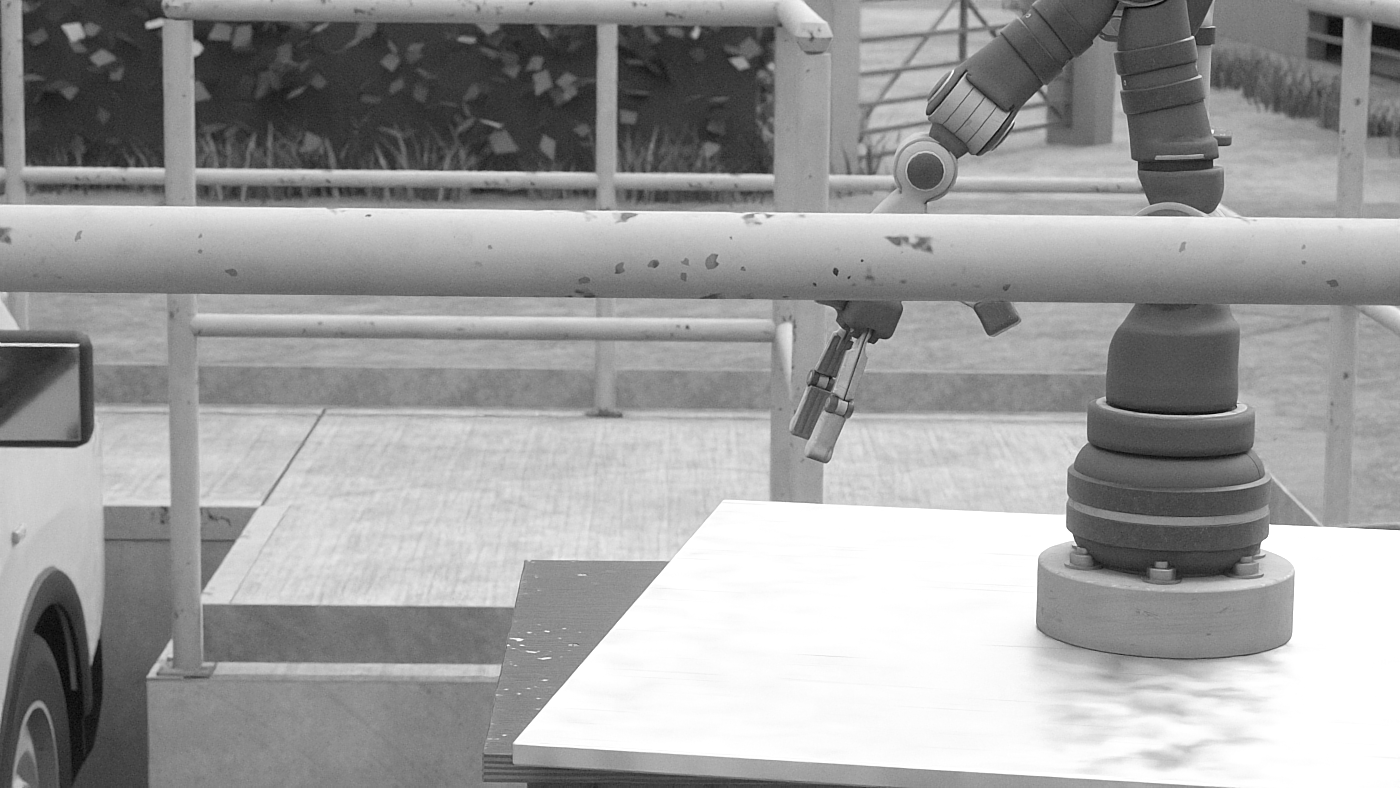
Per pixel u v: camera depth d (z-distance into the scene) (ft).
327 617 16.757
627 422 24.723
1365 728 5.951
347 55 62.864
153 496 21.552
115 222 5.478
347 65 62.882
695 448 23.620
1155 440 6.509
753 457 23.276
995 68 6.517
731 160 63.645
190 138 16.317
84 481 18.368
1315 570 7.330
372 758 16.723
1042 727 5.932
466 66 62.873
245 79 62.480
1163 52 6.489
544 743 5.788
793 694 6.153
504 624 16.774
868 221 5.511
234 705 16.669
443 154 62.791
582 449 23.524
